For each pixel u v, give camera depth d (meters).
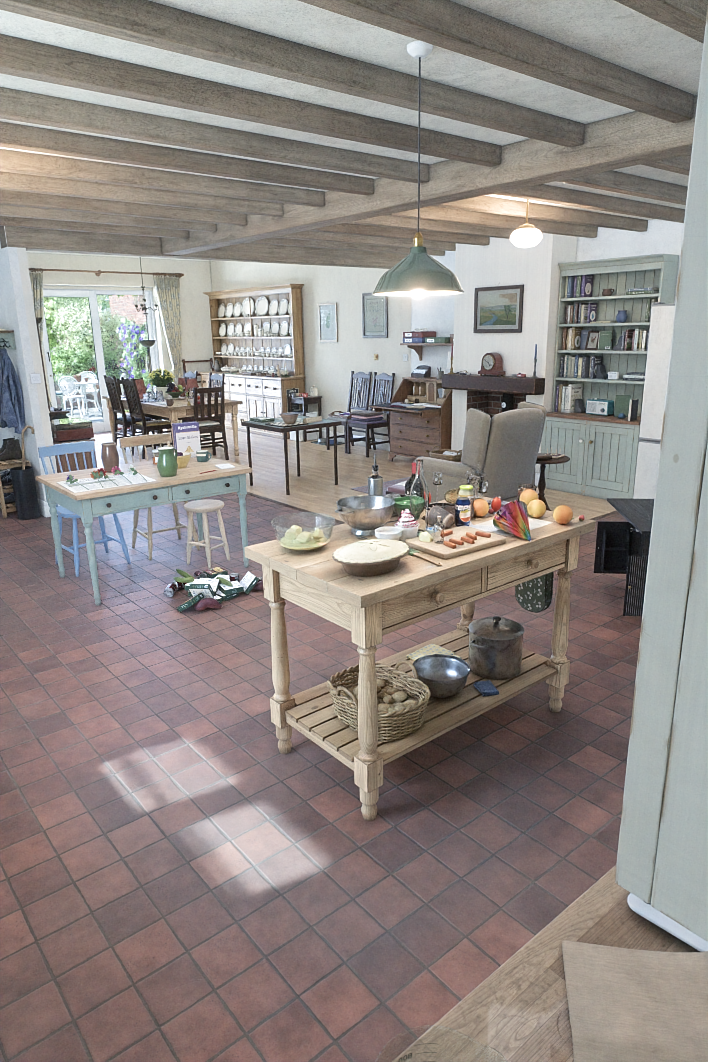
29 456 6.854
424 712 2.694
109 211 5.028
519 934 2.043
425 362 9.166
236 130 3.361
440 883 2.234
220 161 3.853
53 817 2.572
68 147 3.365
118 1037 1.768
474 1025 0.829
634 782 0.347
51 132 3.307
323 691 2.973
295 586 2.612
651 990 0.864
